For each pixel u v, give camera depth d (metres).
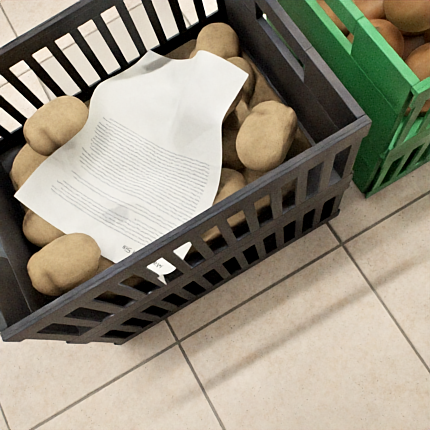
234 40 0.611
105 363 0.755
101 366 0.755
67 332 0.565
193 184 0.559
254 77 0.615
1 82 0.928
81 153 0.582
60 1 0.959
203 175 0.553
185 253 0.556
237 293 0.753
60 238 0.517
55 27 0.535
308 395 0.699
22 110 0.904
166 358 0.743
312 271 0.744
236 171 0.572
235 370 0.723
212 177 0.547
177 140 0.564
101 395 0.743
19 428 0.749
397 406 0.678
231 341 0.735
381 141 0.579
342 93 0.456
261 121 0.509
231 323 0.742
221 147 0.527
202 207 0.555
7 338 0.442
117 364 0.752
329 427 0.683
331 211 0.703
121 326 0.640
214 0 0.904
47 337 0.505
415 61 0.575
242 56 0.629
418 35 0.613
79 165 0.587
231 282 0.759
